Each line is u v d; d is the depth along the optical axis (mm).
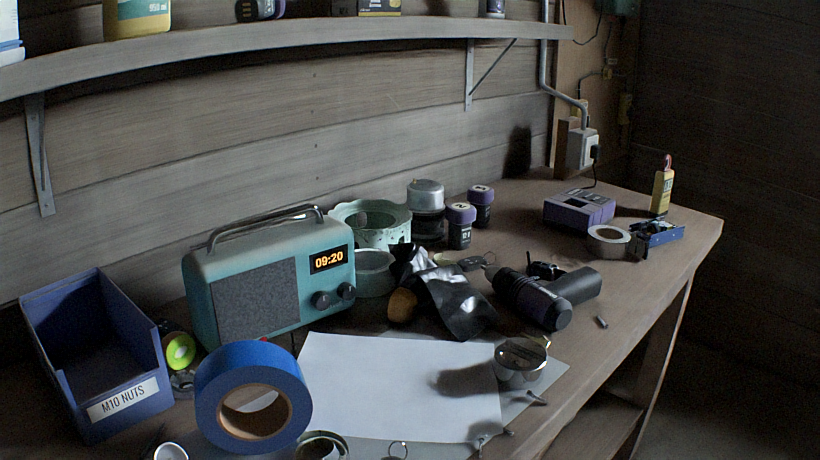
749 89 1784
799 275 1829
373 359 763
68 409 543
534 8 1429
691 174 2097
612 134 2038
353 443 609
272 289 744
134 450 562
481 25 974
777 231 1865
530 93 1542
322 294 793
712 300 2174
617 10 1607
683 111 2036
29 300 642
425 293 879
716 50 1833
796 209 1775
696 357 2174
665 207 1297
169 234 860
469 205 1085
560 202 1191
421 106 1219
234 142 901
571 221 1168
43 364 616
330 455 552
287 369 553
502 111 1459
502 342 806
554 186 1497
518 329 840
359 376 727
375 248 997
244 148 921
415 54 1152
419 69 1176
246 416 600
